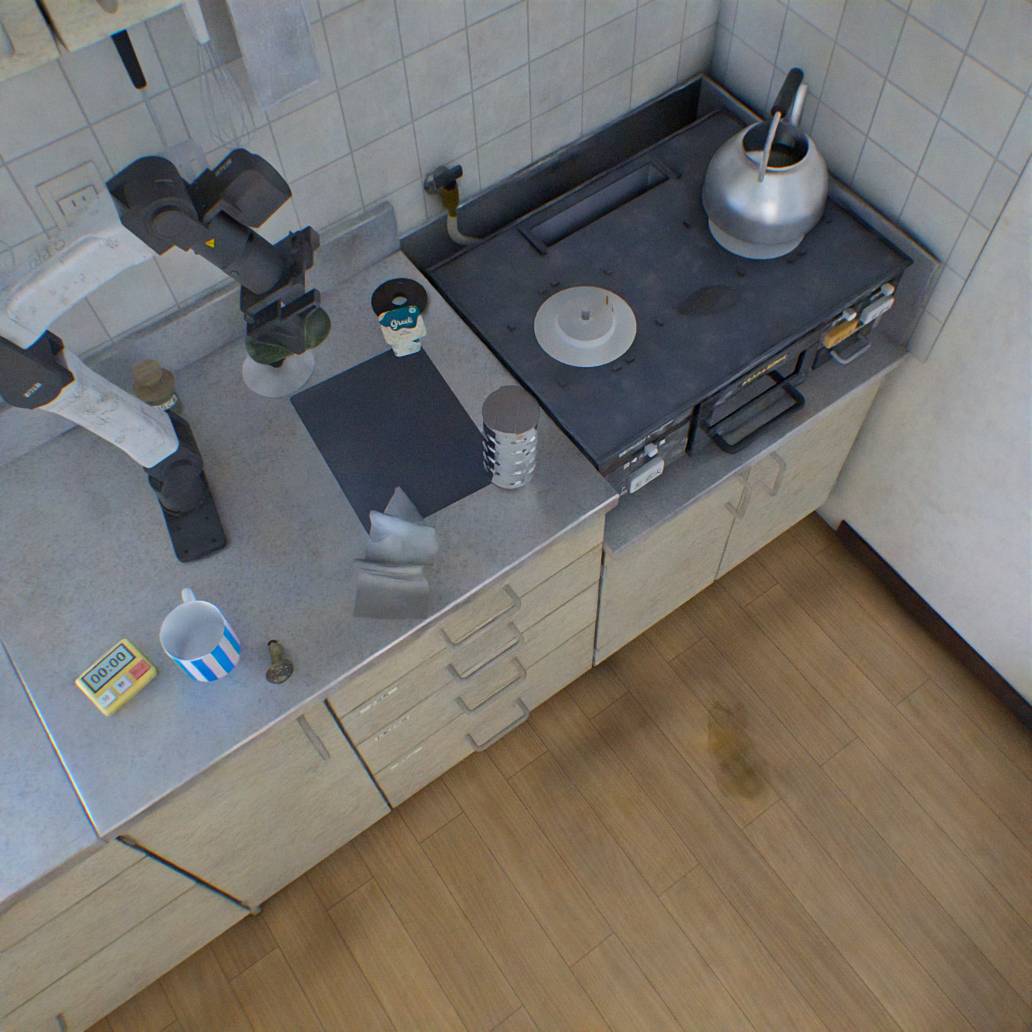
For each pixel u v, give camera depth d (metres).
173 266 1.440
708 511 1.812
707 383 1.531
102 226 1.018
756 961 1.922
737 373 1.533
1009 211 1.471
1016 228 1.477
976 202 1.507
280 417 1.522
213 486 1.467
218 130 1.241
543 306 1.611
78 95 1.179
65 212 1.273
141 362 1.453
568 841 2.040
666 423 1.502
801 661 2.208
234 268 1.116
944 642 2.208
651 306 1.606
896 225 1.668
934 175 1.546
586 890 1.993
